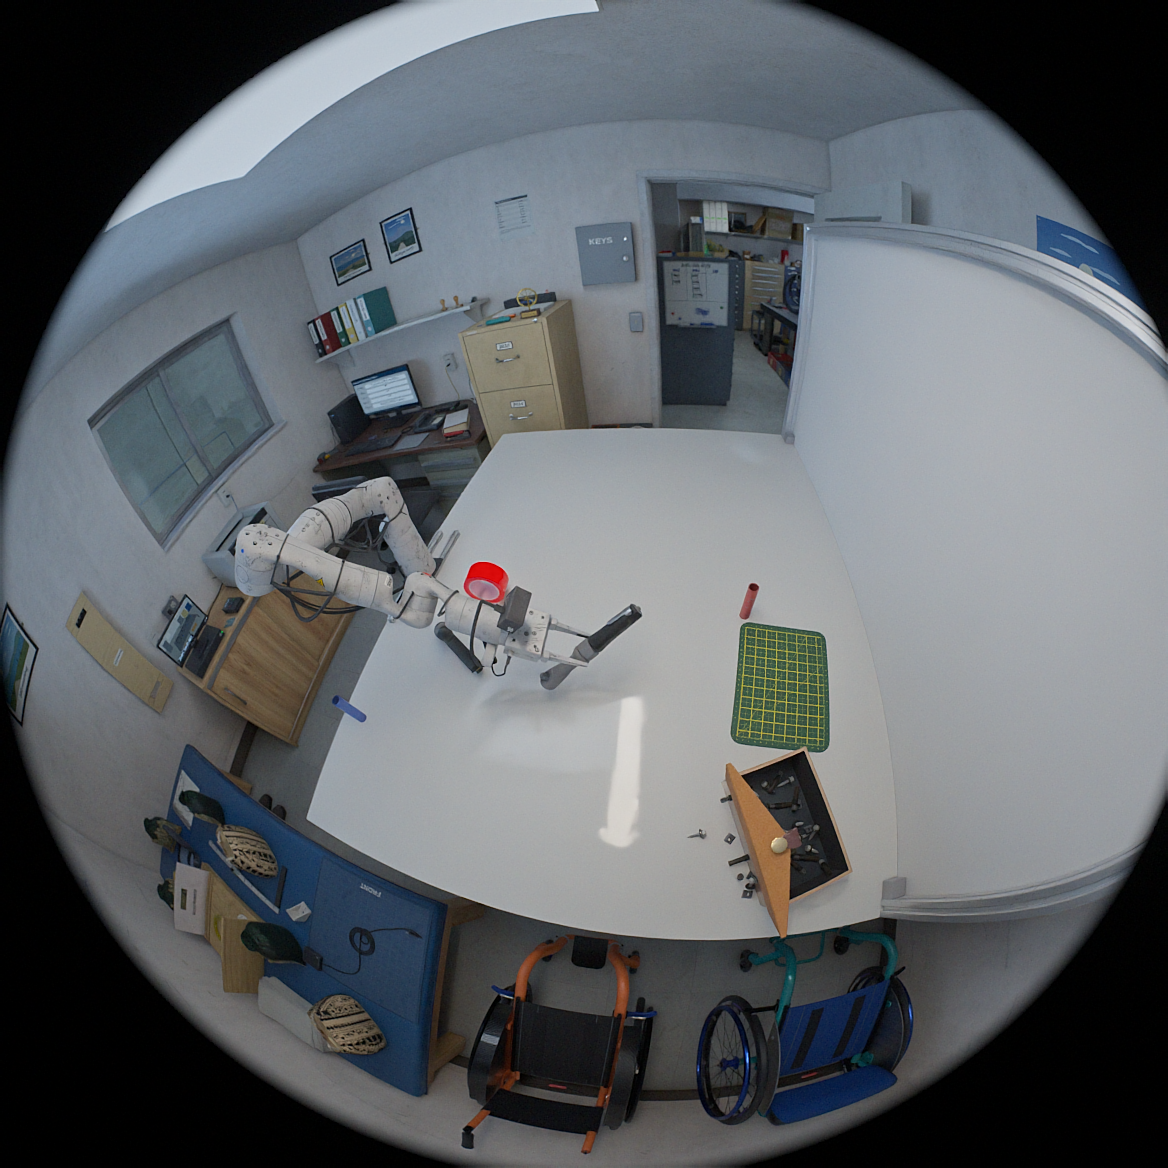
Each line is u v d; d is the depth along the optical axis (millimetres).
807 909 416
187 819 694
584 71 405
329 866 735
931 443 498
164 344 676
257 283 1138
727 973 770
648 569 988
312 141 326
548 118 807
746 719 690
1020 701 261
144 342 530
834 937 765
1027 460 258
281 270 1272
